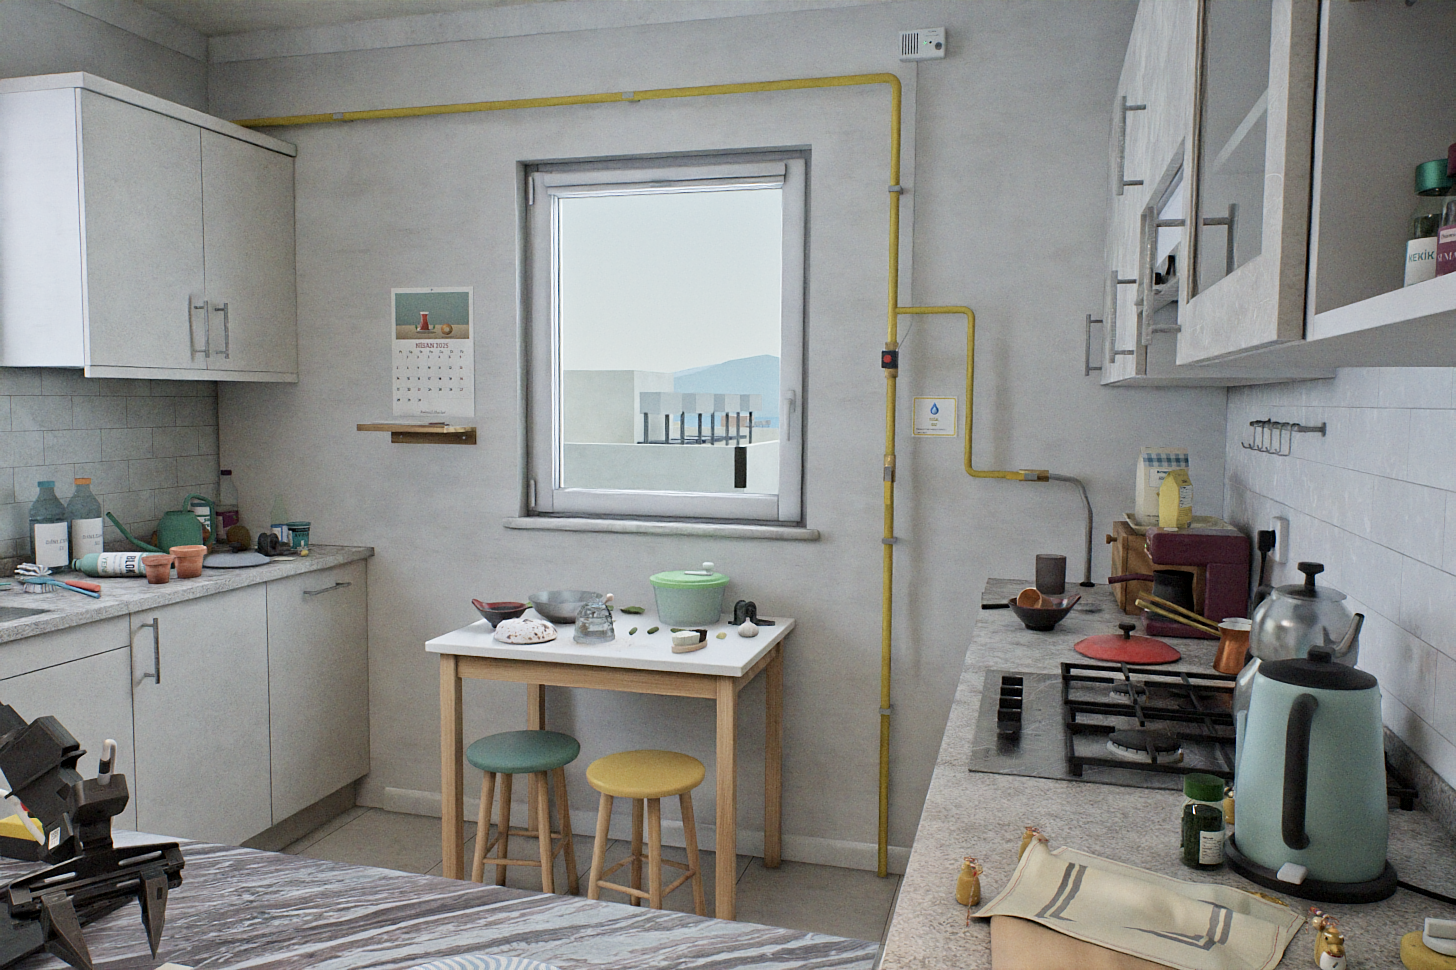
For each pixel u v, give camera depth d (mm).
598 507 3483
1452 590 1316
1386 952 1006
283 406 3719
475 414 3526
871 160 3130
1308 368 1872
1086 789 1423
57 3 3138
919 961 983
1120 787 1431
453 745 2944
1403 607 1487
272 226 3545
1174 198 1692
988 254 3061
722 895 2765
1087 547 2982
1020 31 2997
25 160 2887
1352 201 760
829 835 3304
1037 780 1455
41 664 2473
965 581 3141
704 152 3297
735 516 3362
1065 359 3025
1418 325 616
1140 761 1516
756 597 3313
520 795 3578
